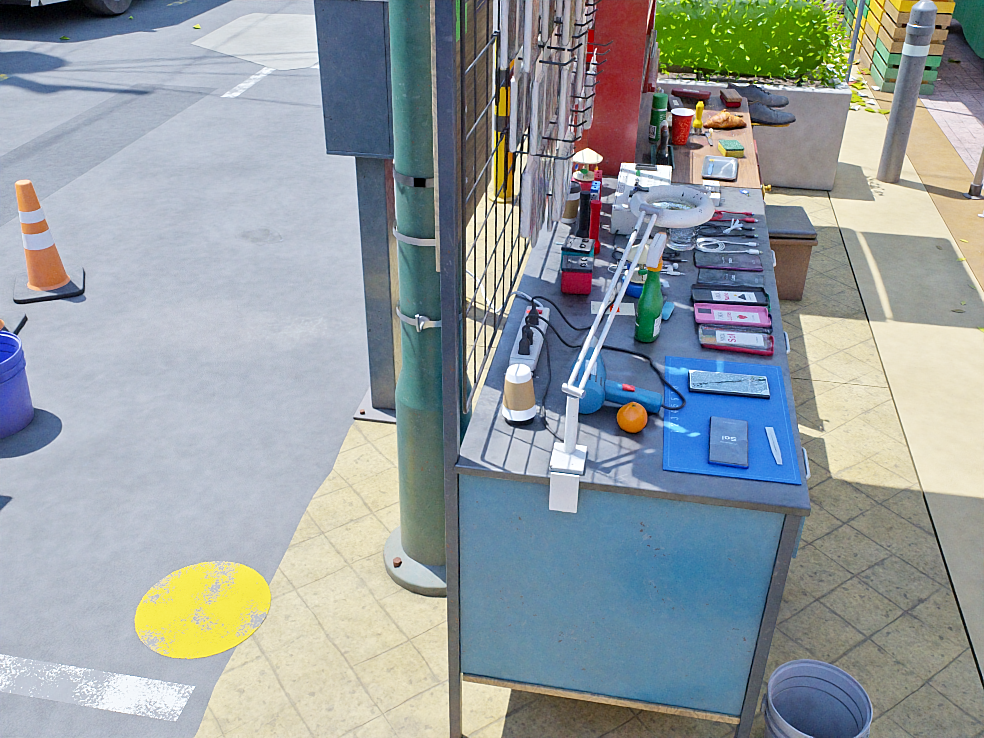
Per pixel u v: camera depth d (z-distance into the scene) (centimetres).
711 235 257.4
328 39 251.5
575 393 164.9
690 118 323.0
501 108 459.8
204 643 235.4
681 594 178.5
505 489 173.2
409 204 202.0
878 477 294.7
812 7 473.3
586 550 177.2
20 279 399.8
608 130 294.9
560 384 193.6
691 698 192.4
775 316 219.2
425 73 186.8
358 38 249.9
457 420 166.7
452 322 156.0
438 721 216.7
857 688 199.8
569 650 191.7
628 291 226.5
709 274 235.7
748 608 177.3
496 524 177.9
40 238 383.5
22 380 307.2
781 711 210.1
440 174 143.0
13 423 307.8
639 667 190.5
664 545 173.1
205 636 237.3
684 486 165.9
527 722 216.7
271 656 232.3
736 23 477.2
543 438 177.6
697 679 189.3
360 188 280.9
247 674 227.6
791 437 178.1
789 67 488.6
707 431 179.5
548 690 198.1
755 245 251.9
